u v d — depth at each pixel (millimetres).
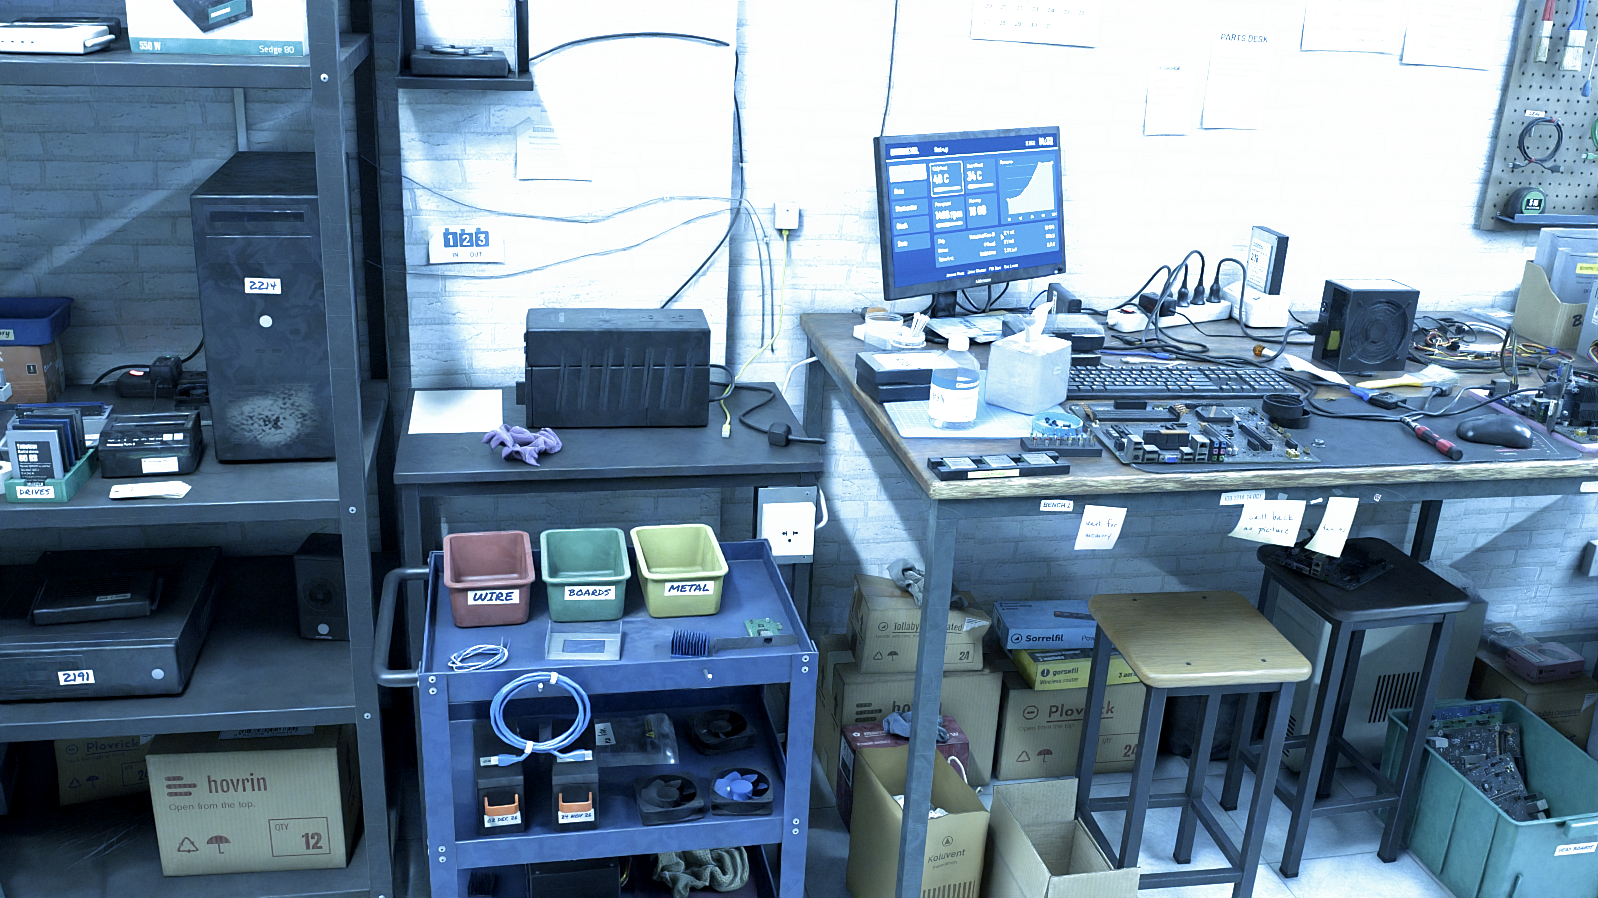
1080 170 2711
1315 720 2503
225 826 2256
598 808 1977
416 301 2483
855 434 2815
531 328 2284
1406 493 2057
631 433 2352
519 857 1916
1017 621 2838
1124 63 2652
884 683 2713
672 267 2556
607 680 1845
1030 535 2982
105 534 2578
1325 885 2594
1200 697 2889
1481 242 2951
